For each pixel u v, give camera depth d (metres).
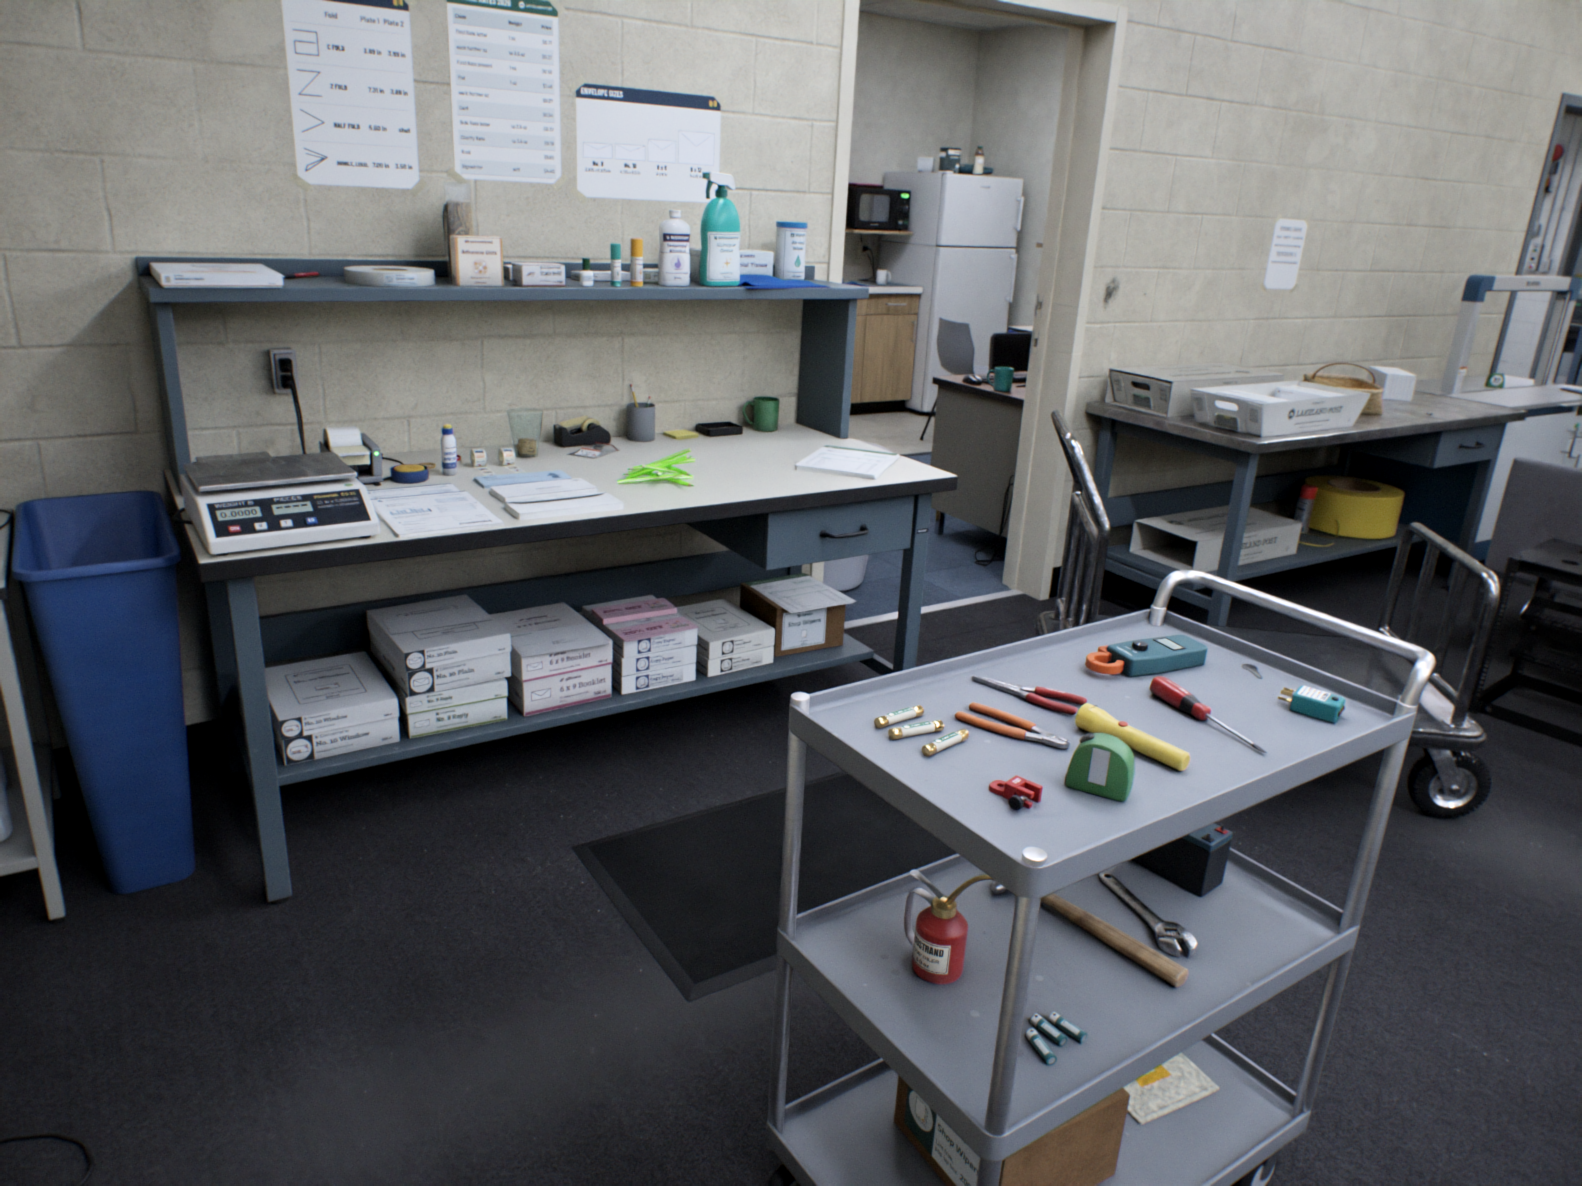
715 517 2.603
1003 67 8.035
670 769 3.004
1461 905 2.589
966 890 1.694
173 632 2.239
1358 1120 1.952
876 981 1.487
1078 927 1.621
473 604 2.858
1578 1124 1.970
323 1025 2.042
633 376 3.203
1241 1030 2.153
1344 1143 1.902
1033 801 1.271
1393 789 1.546
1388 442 4.499
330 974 2.172
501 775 2.928
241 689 2.185
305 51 2.519
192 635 2.775
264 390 2.691
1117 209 4.029
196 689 2.820
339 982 2.152
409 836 2.637
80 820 2.631
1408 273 5.148
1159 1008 1.465
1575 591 3.925
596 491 2.623
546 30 2.783
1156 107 3.977
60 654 2.133
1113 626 1.793
